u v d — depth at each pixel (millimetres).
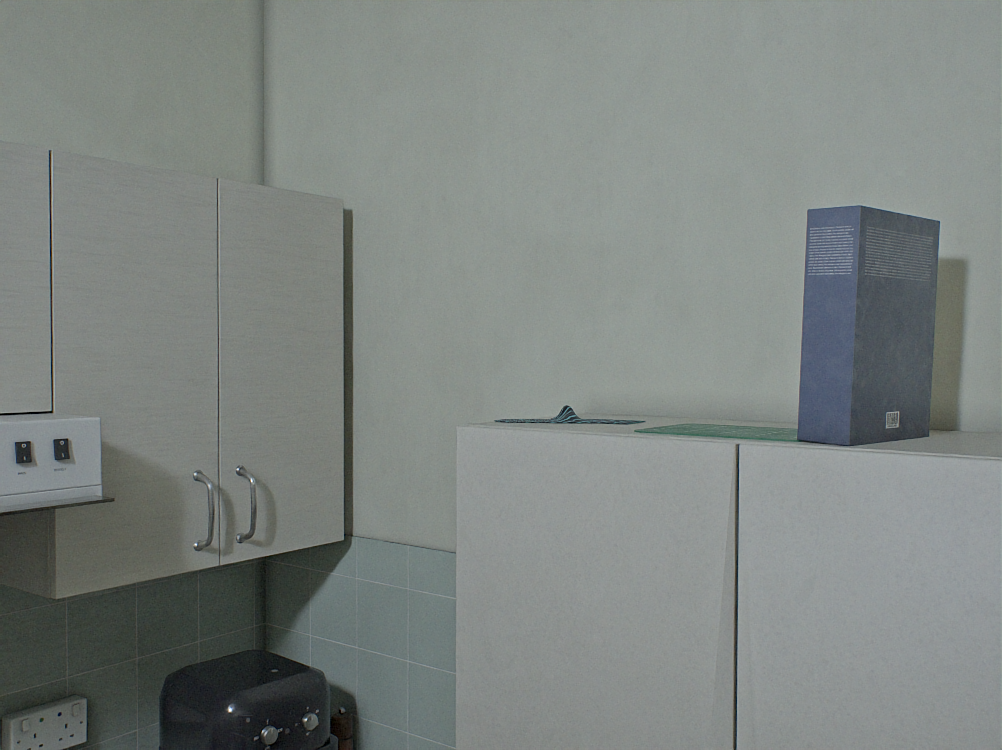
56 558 1553
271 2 2238
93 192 1591
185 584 2107
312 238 1966
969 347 1356
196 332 1752
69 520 1569
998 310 1333
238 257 1823
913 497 1059
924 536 1053
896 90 1409
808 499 1130
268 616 2274
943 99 1370
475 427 1431
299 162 2190
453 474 1932
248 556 1853
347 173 2098
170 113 2066
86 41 1914
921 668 1057
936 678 1048
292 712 1837
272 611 2264
